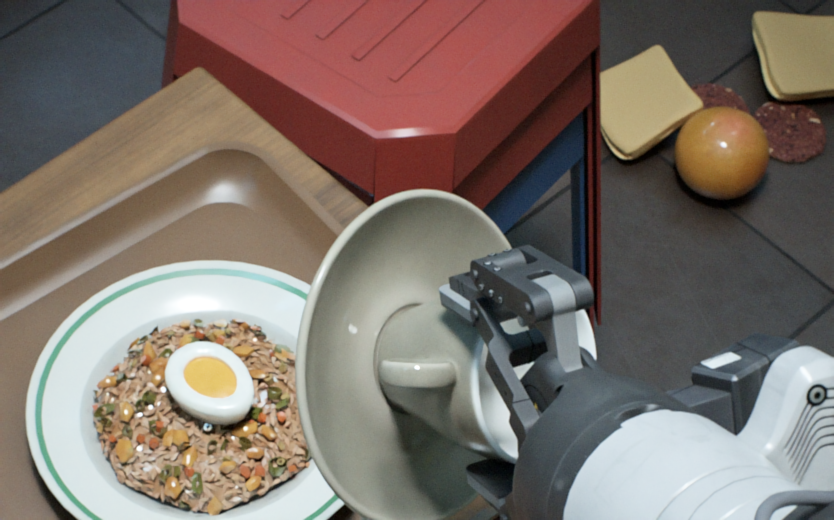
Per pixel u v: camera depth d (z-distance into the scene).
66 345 1.150
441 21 1.565
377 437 0.903
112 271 1.205
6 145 2.251
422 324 0.865
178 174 1.227
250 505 1.107
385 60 1.540
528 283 0.755
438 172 1.530
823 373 0.703
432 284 0.916
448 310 0.853
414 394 0.866
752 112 2.312
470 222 0.918
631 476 0.677
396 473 0.912
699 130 2.178
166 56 1.655
